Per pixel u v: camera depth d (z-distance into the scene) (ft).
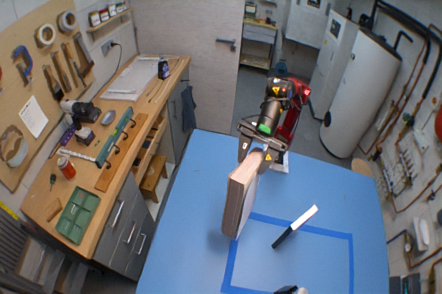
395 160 3.925
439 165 1.834
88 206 2.518
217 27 4.528
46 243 2.993
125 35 4.690
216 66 5.465
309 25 6.858
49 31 2.189
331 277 2.092
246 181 1.466
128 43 4.964
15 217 2.151
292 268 2.247
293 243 2.445
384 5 3.024
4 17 1.190
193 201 2.863
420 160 2.675
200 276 2.263
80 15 2.854
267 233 2.555
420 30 1.595
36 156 2.782
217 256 2.406
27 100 2.222
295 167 3.186
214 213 2.752
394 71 3.223
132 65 4.833
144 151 4.374
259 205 2.804
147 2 4.288
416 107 2.633
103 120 3.544
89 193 2.618
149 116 3.587
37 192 2.635
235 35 4.571
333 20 5.323
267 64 10.023
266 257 2.366
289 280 2.160
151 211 5.290
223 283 2.204
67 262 3.916
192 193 2.938
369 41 3.386
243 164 1.603
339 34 5.018
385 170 4.138
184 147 7.114
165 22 4.714
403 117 3.148
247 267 2.307
